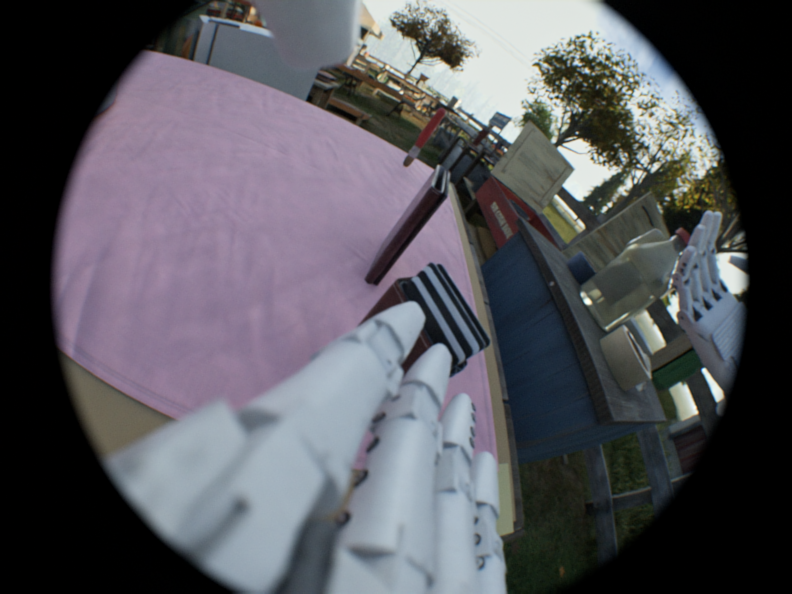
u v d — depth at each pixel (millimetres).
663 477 722
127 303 110
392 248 215
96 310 93
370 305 234
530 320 418
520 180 2017
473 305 330
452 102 6018
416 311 80
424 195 182
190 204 182
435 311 117
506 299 497
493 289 547
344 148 433
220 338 141
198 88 313
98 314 93
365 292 241
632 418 250
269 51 546
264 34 494
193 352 125
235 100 350
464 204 3092
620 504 865
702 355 117
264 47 524
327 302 210
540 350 372
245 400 128
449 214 490
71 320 77
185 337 127
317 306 202
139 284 122
